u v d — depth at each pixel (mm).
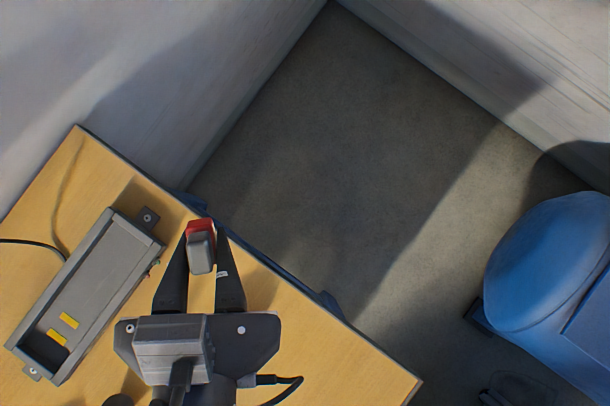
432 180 1472
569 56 1021
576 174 1467
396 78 1481
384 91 1480
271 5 1077
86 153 672
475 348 1456
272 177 1472
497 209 1469
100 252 657
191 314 339
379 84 1481
